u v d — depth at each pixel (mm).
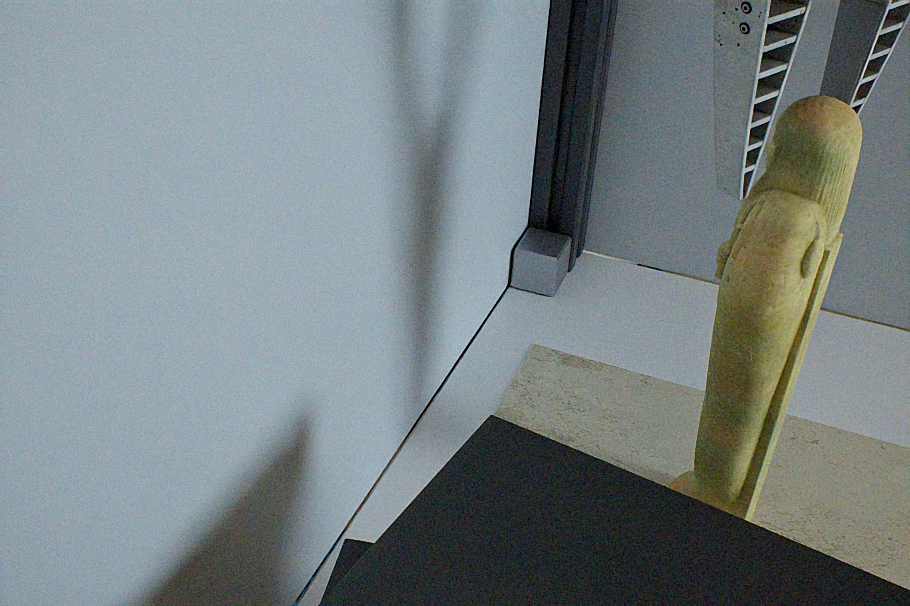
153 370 248
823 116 314
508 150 502
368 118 332
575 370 509
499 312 551
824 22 485
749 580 268
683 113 538
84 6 193
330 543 403
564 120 542
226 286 272
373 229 360
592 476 299
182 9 222
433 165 403
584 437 467
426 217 411
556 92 528
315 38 283
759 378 362
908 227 523
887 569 408
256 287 288
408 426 462
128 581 263
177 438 268
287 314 312
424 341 452
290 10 266
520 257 557
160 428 258
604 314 554
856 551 416
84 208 208
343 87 308
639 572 269
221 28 238
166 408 259
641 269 595
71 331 214
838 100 320
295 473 350
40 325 205
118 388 236
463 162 439
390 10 326
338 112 309
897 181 512
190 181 242
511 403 485
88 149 205
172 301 249
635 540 278
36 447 213
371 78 326
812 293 345
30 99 186
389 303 396
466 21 396
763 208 324
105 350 228
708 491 409
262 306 295
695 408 488
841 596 265
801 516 431
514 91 485
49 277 203
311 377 342
